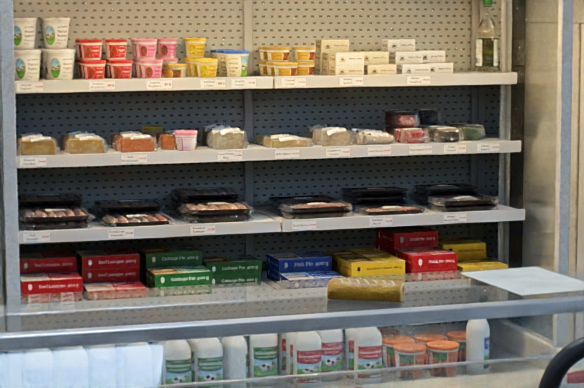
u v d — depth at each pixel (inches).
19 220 182.94
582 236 192.11
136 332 88.29
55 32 182.66
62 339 87.01
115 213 187.01
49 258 182.74
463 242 201.60
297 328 91.26
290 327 91.12
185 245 193.04
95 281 184.67
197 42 190.45
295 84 187.15
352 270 188.43
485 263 196.06
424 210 192.16
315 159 202.98
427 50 201.47
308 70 192.27
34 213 180.87
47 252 187.44
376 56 193.89
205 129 192.52
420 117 201.12
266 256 202.44
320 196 199.52
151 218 182.63
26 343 86.41
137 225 181.09
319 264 193.17
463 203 193.81
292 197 198.28
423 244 198.46
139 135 182.82
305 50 191.80
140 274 189.49
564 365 80.94
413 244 197.97
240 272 190.14
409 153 191.02
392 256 193.85
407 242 197.64
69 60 179.76
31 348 86.53
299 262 192.23
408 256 191.79
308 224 186.37
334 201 193.73
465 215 192.57
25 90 177.29
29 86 177.38
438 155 208.25
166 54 189.64
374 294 97.25
